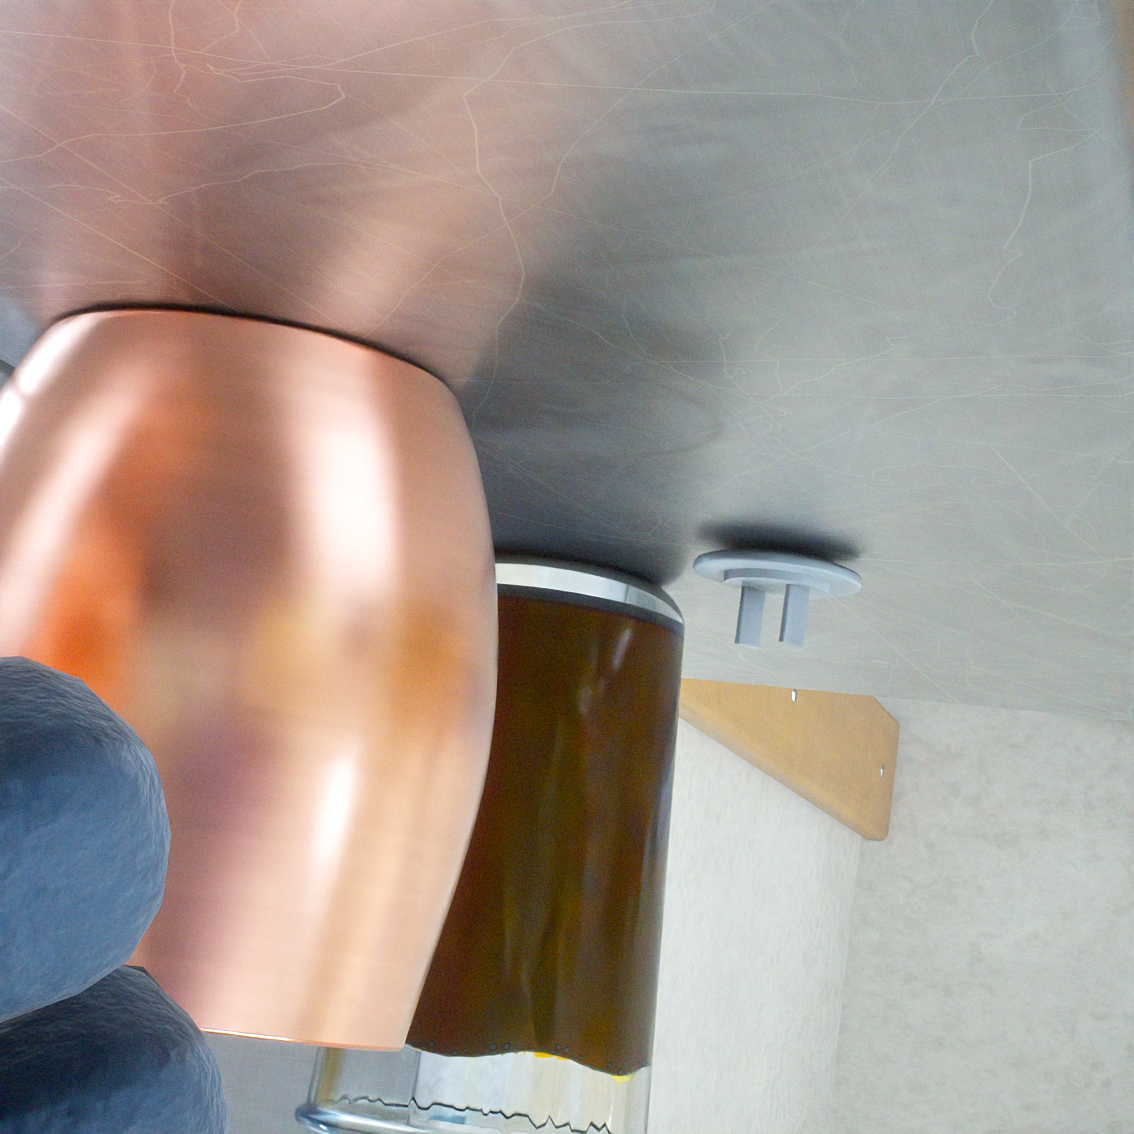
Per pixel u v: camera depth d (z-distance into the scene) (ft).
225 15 0.778
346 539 1.104
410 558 1.126
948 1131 4.180
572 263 0.991
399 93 0.826
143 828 0.377
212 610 1.071
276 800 1.071
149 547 1.077
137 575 1.073
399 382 1.163
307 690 1.079
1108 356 1.018
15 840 0.360
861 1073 4.243
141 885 0.379
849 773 3.855
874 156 0.824
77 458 1.102
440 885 1.159
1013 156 0.806
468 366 1.181
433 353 1.165
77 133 0.914
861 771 3.966
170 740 1.059
